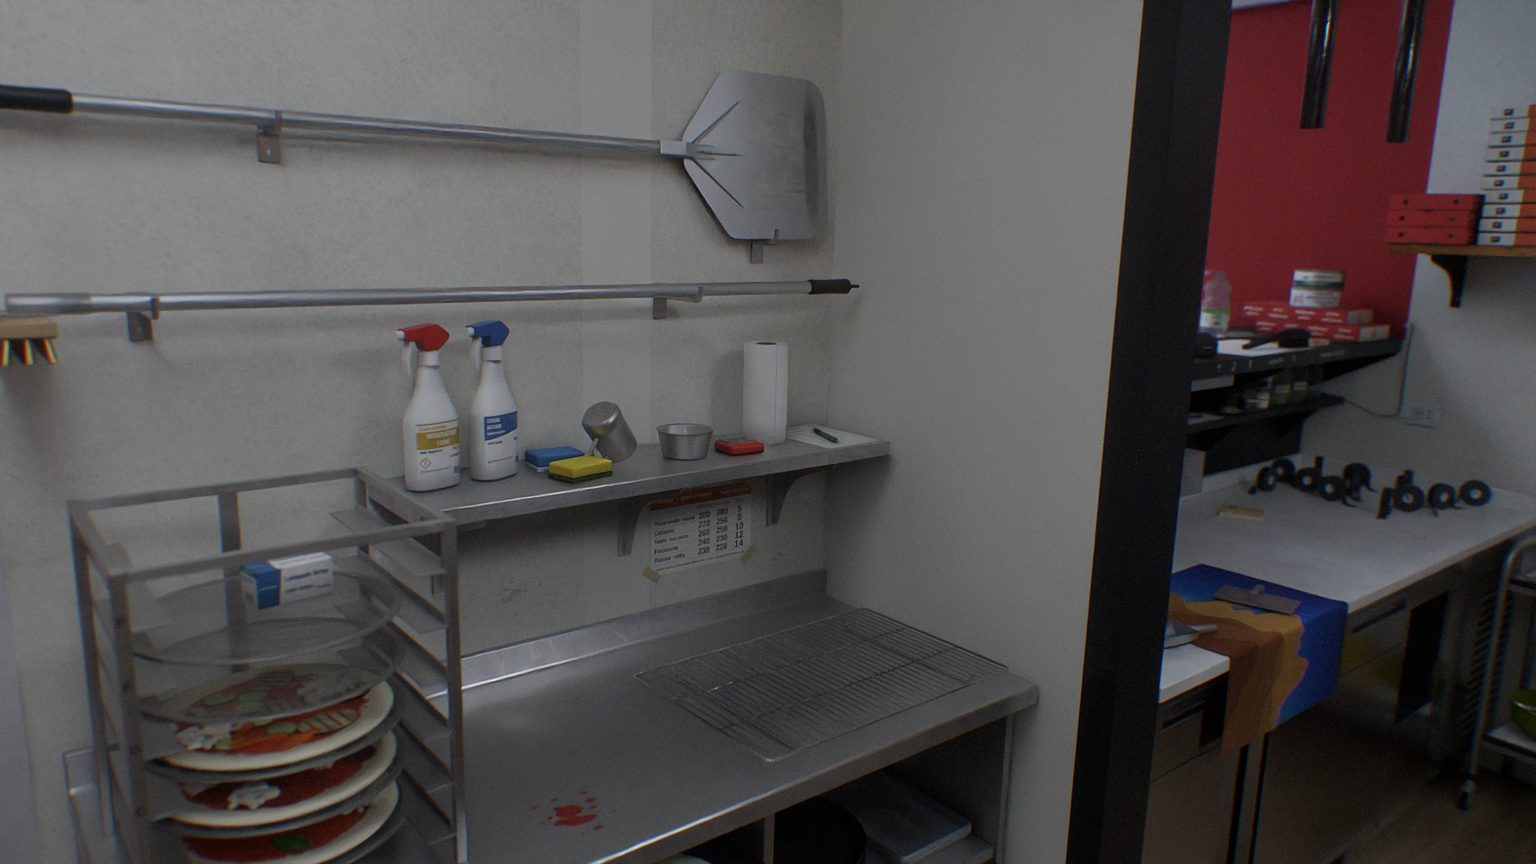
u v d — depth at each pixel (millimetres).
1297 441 3930
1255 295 4026
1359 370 3763
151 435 1562
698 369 2165
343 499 1755
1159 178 1719
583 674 1987
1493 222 3108
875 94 2195
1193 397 3387
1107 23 1766
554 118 1875
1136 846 2035
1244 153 4002
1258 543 2951
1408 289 3613
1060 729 1994
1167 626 2246
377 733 1344
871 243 2249
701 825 1517
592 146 1883
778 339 2285
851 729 1745
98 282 1488
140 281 1520
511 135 1782
